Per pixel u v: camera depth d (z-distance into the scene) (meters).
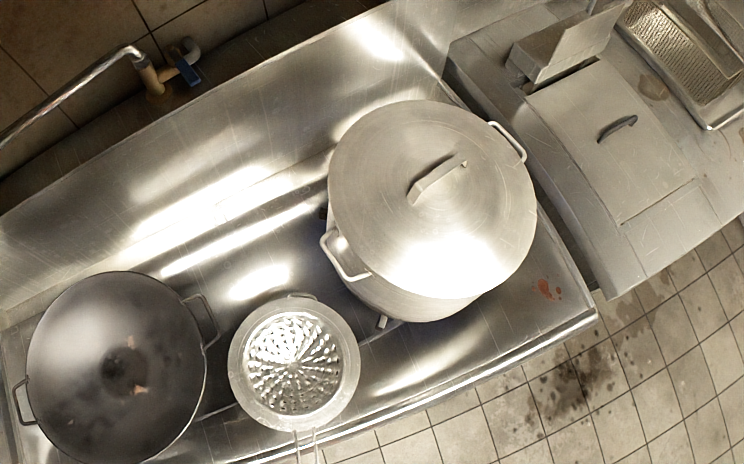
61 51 0.559
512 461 0.778
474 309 0.500
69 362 0.937
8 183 0.779
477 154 0.370
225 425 0.751
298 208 0.741
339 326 0.559
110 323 0.907
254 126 0.675
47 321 0.932
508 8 0.395
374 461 1.081
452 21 0.423
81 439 0.845
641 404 0.484
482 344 0.482
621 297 0.578
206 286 0.835
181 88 0.592
